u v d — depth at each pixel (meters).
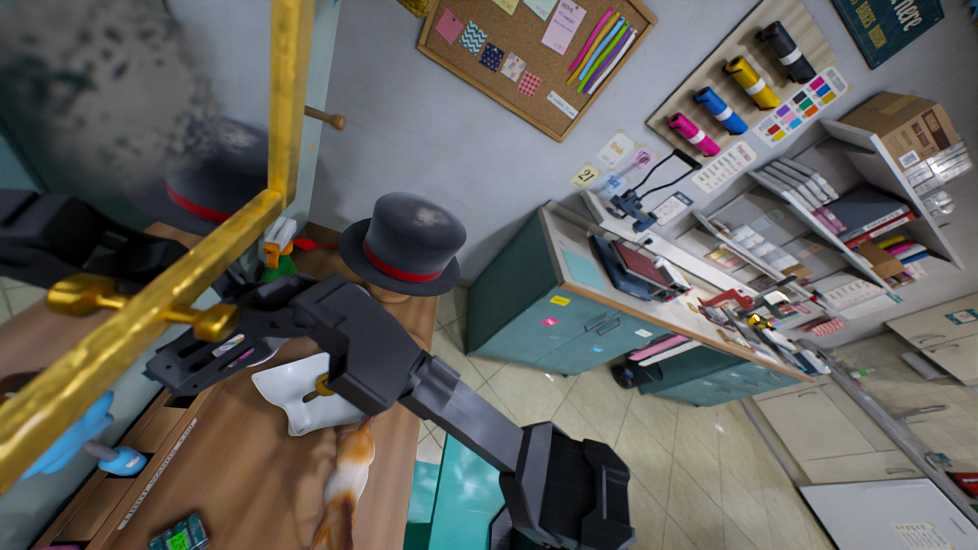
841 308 2.442
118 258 0.128
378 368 0.209
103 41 0.090
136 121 0.110
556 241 1.348
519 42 1.028
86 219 0.107
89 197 0.105
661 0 0.956
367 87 1.133
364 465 0.375
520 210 1.601
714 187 1.509
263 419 0.445
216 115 0.150
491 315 1.598
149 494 0.346
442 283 0.663
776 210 1.632
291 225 0.455
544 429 0.295
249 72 0.160
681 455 2.091
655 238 1.728
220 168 0.170
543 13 0.968
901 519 2.067
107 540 0.293
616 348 1.624
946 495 1.991
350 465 0.367
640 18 0.984
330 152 1.331
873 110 1.156
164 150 0.128
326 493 0.354
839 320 2.482
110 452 0.274
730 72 1.061
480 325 1.678
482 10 0.961
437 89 1.143
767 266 1.647
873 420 2.345
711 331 1.616
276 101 0.199
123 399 0.319
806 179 1.243
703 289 2.163
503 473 0.259
